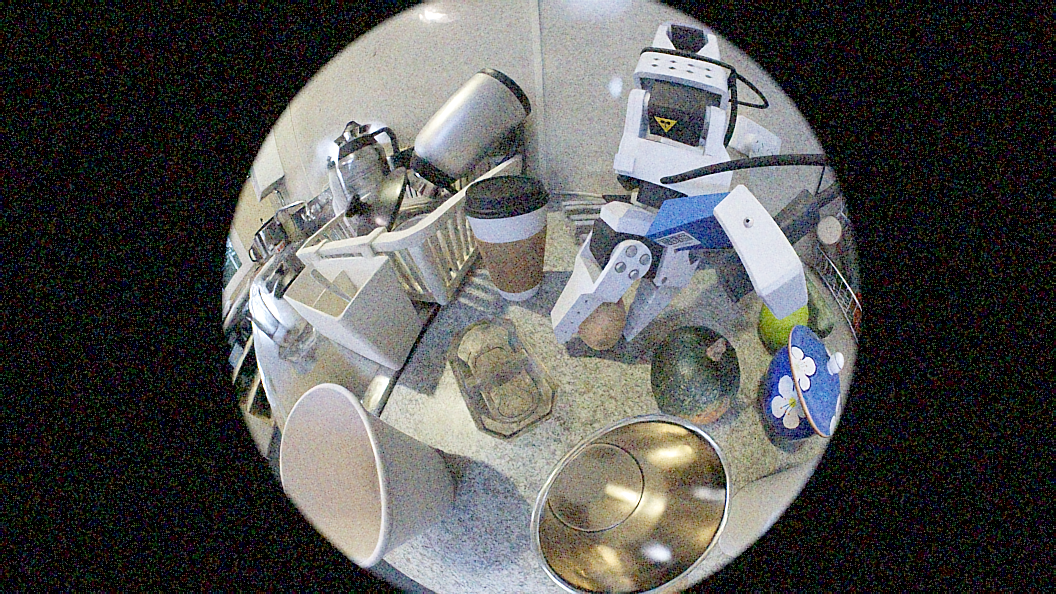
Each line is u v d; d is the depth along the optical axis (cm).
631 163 8.0
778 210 24.1
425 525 5.2
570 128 30.6
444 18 11.2
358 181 30.0
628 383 14.3
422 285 18.3
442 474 8.8
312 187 49.3
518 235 14.0
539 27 14.8
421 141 21.7
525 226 13.7
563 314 13.3
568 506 8.6
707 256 23.7
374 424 5.9
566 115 28.8
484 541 6.9
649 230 9.3
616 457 10.6
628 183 10.4
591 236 12.4
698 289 20.5
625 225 9.4
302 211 61.5
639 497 8.4
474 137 23.6
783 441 7.1
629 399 13.4
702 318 17.7
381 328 12.8
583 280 12.1
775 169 18.8
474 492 9.3
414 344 17.7
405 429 11.9
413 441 8.8
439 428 12.3
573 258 24.7
